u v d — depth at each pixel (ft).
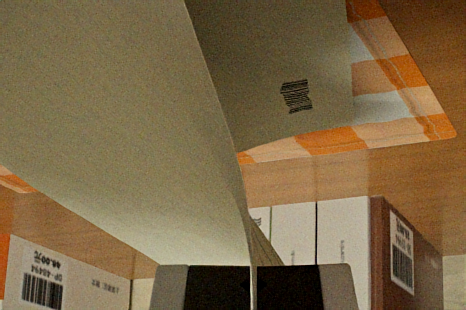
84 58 0.562
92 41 0.531
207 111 0.382
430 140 1.180
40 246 1.856
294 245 1.464
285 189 1.416
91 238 1.775
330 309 0.392
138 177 0.715
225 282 0.415
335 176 1.346
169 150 0.630
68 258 1.943
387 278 1.404
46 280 1.859
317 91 1.004
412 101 1.058
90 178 0.748
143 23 0.428
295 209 1.485
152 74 0.504
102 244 1.820
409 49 0.934
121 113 0.616
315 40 0.830
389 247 1.435
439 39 0.908
